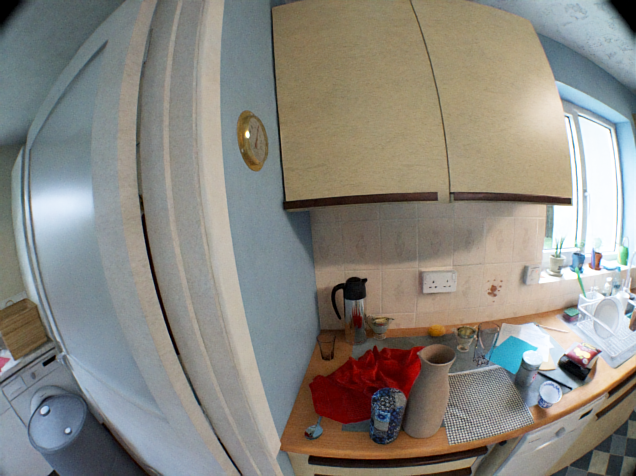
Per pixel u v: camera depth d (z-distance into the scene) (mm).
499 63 421
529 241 788
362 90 545
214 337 357
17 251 823
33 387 582
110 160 274
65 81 281
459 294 912
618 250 667
